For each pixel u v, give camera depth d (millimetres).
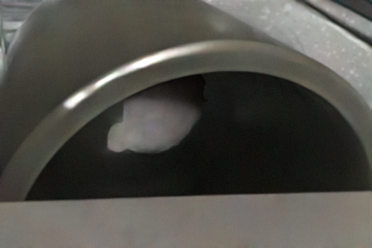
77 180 166
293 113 126
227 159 161
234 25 96
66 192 158
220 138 168
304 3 292
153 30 91
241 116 158
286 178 136
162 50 81
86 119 81
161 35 87
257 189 146
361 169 105
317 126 116
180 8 105
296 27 294
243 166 154
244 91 153
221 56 82
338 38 284
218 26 92
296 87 110
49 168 160
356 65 282
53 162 163
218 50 82
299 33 294
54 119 79
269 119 143
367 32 277
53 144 80
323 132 114
